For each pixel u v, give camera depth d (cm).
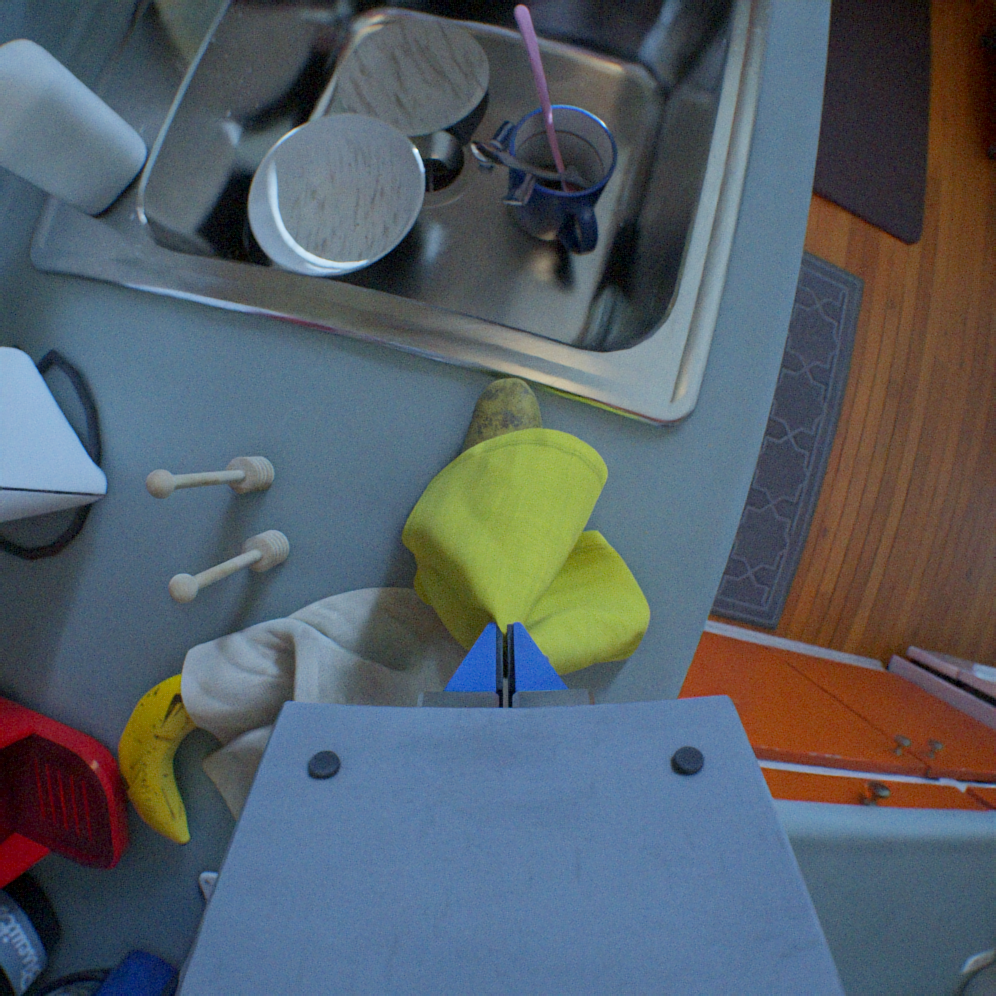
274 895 7.0
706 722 10.0
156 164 28.3
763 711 65.1
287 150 38.4
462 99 42.1
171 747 28.3
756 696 71.0
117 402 29.3
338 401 29.4
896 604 116.7
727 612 115.9
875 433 113.0
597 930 6.5
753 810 8.0
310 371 29.2
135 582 30.2
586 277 45.1
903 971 34.0
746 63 27.1
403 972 6.0
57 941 31.8
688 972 5.7
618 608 27.2
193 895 32.4
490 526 19.6
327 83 42.8
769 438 112.6
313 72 40.8
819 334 110.5
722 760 9.1
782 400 111.9
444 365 29.2
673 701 10.6
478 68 41.5
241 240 41.6
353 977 5.9
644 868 7.3
